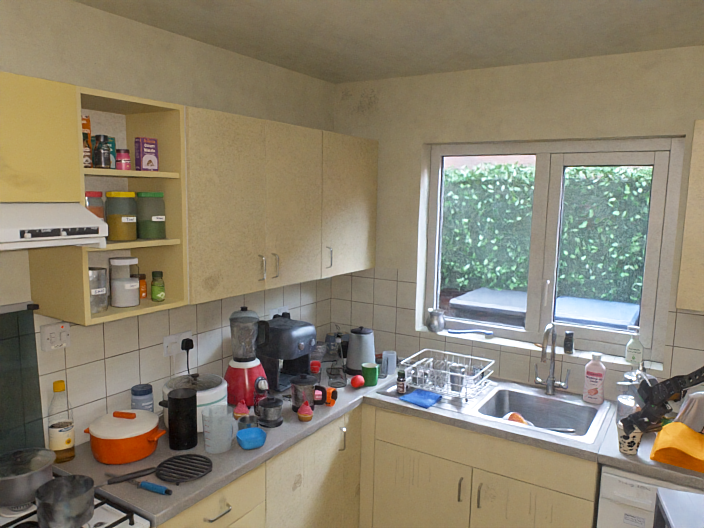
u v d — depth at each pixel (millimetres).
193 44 2278
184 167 1917
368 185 2947
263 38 2243
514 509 2218
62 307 1711
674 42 2188
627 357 2512
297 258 2476
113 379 2097
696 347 2337
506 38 2177
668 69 2287
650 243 2498
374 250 3064
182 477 1743
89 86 1914
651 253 2500
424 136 2897
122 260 1812
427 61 2578
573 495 2087
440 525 2407
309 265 2558
